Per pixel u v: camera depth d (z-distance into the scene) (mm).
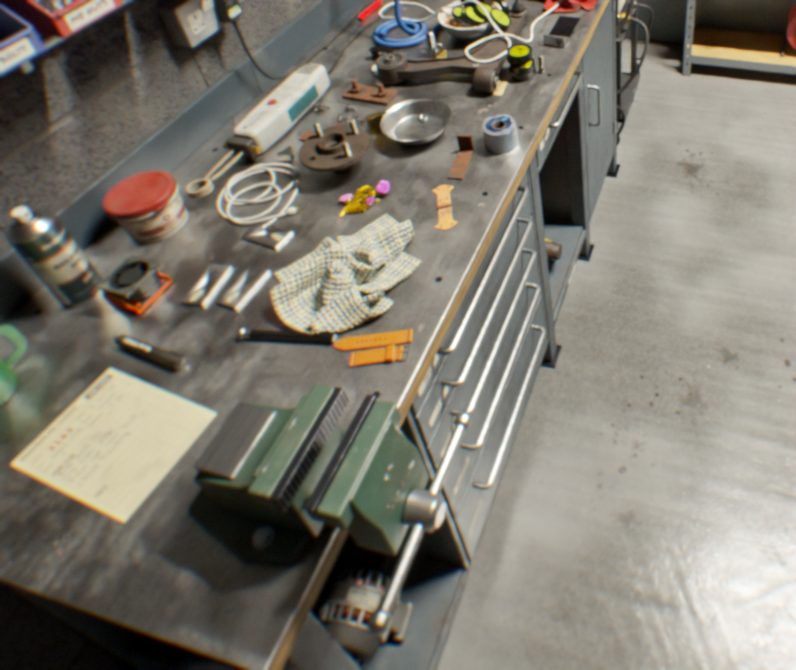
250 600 729
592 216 2429
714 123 2853
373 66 1593
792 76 3126
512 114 1439
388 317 1023
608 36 2138
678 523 1594
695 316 2066
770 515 1602
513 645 1413
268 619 714
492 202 1221
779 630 1420
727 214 2415
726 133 2795
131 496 820
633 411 1824
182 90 1345
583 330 2038
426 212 1205
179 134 1326
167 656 1288
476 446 1255
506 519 1613
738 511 1611
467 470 1314
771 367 1917
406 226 1124
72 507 813
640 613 1452
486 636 1427
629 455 1728
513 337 1512
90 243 1168
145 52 1250
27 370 969
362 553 1421
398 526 729
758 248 2281
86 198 1150
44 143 1088
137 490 826
